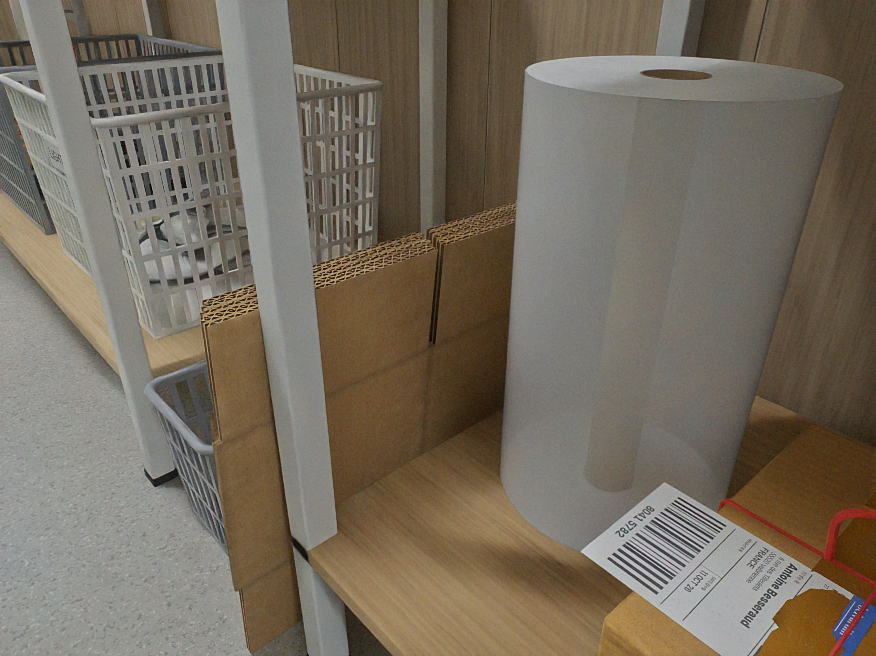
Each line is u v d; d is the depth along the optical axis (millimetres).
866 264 527
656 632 287
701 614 294
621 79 360
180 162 662
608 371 382
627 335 367
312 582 470
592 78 362
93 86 1402
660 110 310
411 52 838
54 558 634
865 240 522
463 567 441
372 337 465
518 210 410
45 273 875
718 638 284
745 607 298
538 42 691
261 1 297
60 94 527
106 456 765
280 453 433
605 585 429
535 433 439
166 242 872
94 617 578
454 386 568
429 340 525
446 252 478
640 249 343
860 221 520
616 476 414
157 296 704
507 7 706
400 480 515
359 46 911
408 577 434
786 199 335
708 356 369
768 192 328
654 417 388
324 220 967
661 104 308
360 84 816
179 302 797
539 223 381
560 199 360
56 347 980
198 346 712
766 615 294
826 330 566
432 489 506
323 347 436
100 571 621
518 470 471
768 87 339
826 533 337
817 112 318
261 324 387
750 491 364
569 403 406
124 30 1527
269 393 422
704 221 330
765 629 288
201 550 644
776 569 316
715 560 321
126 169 630
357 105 958
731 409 399
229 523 454
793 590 306
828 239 542
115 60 959
